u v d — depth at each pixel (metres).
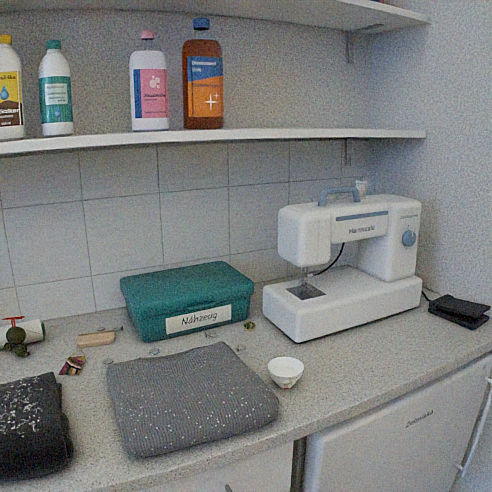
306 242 0.861
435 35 1.007
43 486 0.489
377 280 1.010
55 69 0.755
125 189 1.019
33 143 0.679
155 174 1.043
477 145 0.952
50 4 0.789
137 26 0.938
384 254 0.985
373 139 1.306
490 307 0.934
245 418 0.606
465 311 0.924
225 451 0.583
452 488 1.094
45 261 0.972
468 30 0.907
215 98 0.917
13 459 0.480
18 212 0.918
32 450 0.499
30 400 0.619
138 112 0.858
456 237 1.053
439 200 1.093
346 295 0.927
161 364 0.765
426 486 0.932
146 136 0.764
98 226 1.011
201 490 0.610
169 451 0.567
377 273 1.016
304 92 1.178
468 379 0.859
